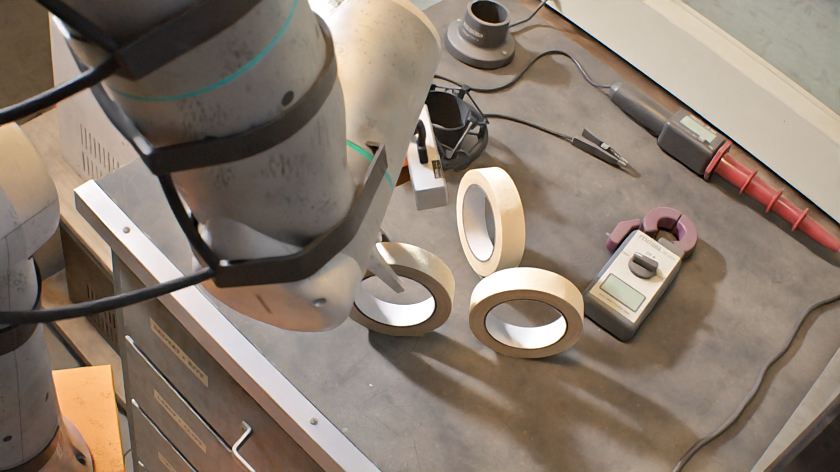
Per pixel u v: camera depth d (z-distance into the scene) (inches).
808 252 45.25
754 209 46.38
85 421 35.60
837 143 44.21
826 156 44.98
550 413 36.72
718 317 41.44
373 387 35.99
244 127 17.04
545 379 37.68
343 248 21.34
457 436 35.34
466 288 39.79
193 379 40.97
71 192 59.02
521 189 44.00
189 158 17.14
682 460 36.13
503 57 48.89
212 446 43.68
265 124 17.14
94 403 36.17
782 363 40.49
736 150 49.23
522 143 45.96
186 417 44.23
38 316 17.15
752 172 45.29
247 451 40.73
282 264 20.37
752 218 45.93
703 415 37.97
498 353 38.05
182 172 18.33
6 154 22.15
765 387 39.47
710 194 46.39
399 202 42.07
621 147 47.22
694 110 50.61
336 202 20.40
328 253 20.98
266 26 15.75
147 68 14.53
